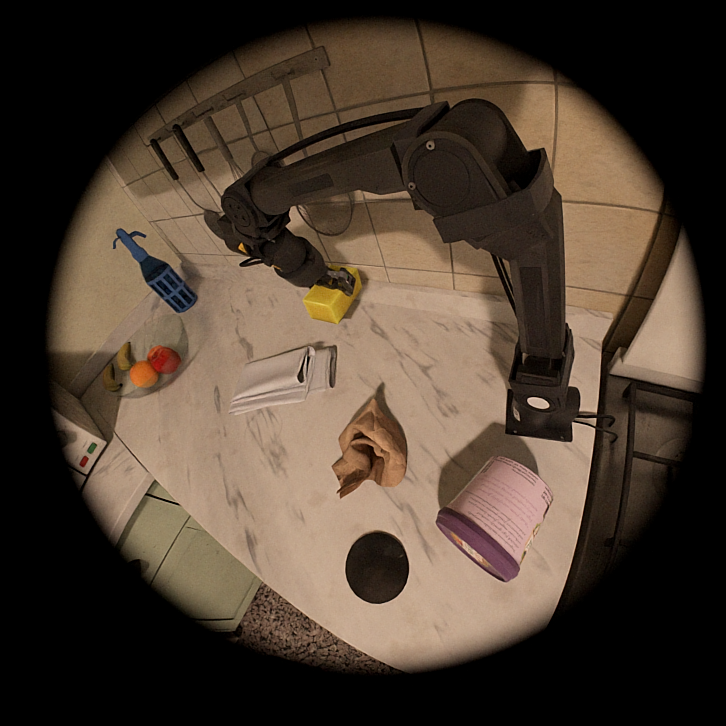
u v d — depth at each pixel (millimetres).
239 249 427
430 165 183
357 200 520
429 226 496
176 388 728
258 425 585
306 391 550
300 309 782
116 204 848
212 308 919
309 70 352
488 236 207
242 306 873
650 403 430
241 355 734
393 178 224
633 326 453
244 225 359
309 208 586
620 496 369
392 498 433
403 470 426
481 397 494
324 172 250
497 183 173
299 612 1033
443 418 490
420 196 206
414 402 522
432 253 540
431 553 374
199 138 545
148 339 927
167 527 671
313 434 538
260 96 420
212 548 822
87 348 866
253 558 426
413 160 186
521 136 324
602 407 472
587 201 346
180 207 792
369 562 380
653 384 446
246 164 557
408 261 583
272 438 557
